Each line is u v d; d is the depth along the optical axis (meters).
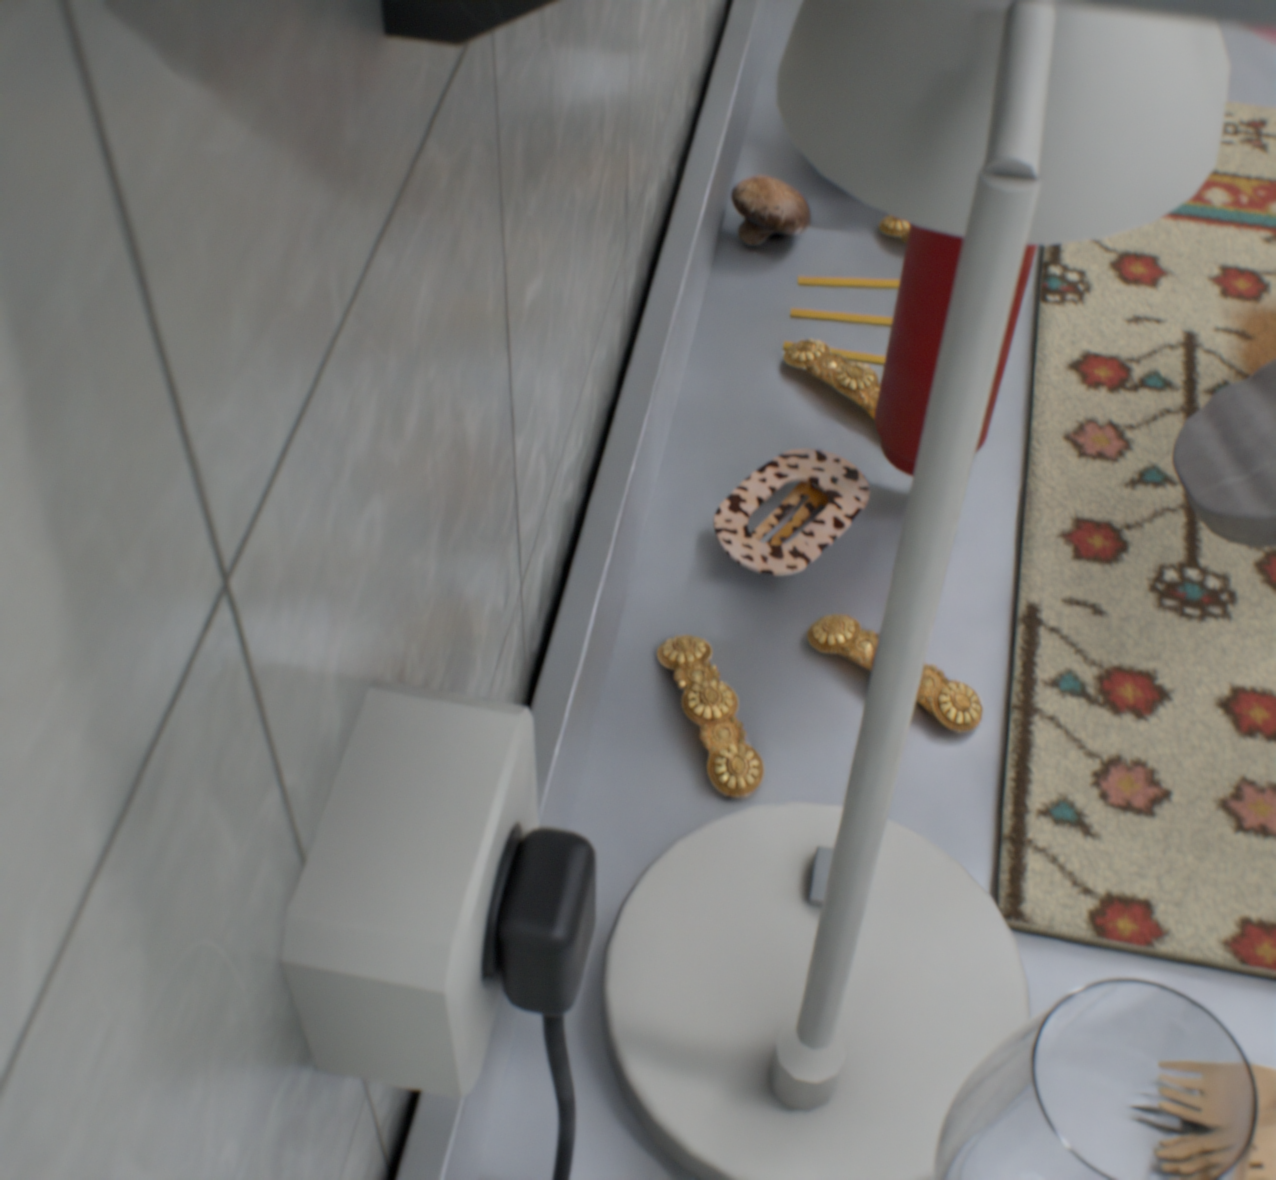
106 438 0.250
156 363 0.264
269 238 0.304
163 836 0.302
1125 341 0.911
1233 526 0.695
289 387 0.329
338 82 0.327
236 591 0.318
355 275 0.359
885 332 0.923
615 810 0.733
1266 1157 0.621
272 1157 0.414
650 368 0.789
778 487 0.826
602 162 0.650
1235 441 0.718
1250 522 0.687
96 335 0.241
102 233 0.238
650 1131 0.640
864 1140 0.623
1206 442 0.727
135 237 0.249
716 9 0.946
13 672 0.233
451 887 0.395
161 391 0.268
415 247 0.403
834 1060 0.612
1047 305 0.927
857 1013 0.654
